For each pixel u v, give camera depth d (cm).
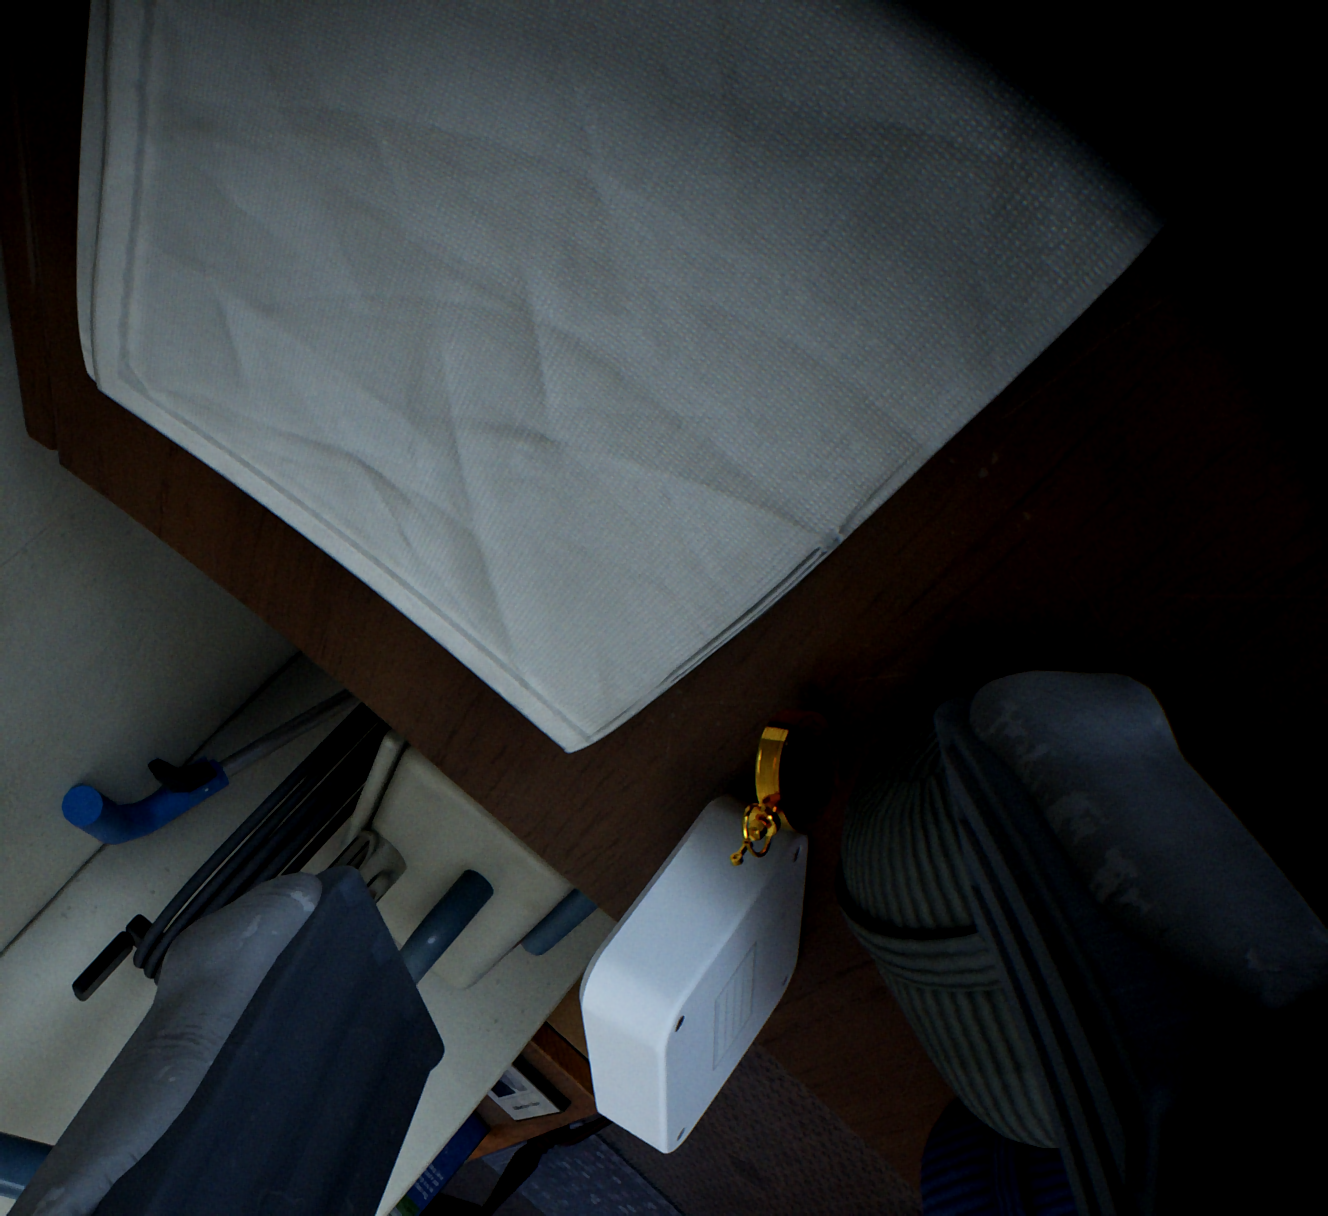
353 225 17.4
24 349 30.7
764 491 16.6
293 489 26.7
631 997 23.4
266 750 86.2
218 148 17.3
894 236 10.5
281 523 29.8
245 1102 5.8
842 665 19.4
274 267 19.8
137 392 27.3
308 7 12.9
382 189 16.1
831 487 15.4
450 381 19.7
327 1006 6.5
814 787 20.8
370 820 60.5
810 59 8.8
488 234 15.6
